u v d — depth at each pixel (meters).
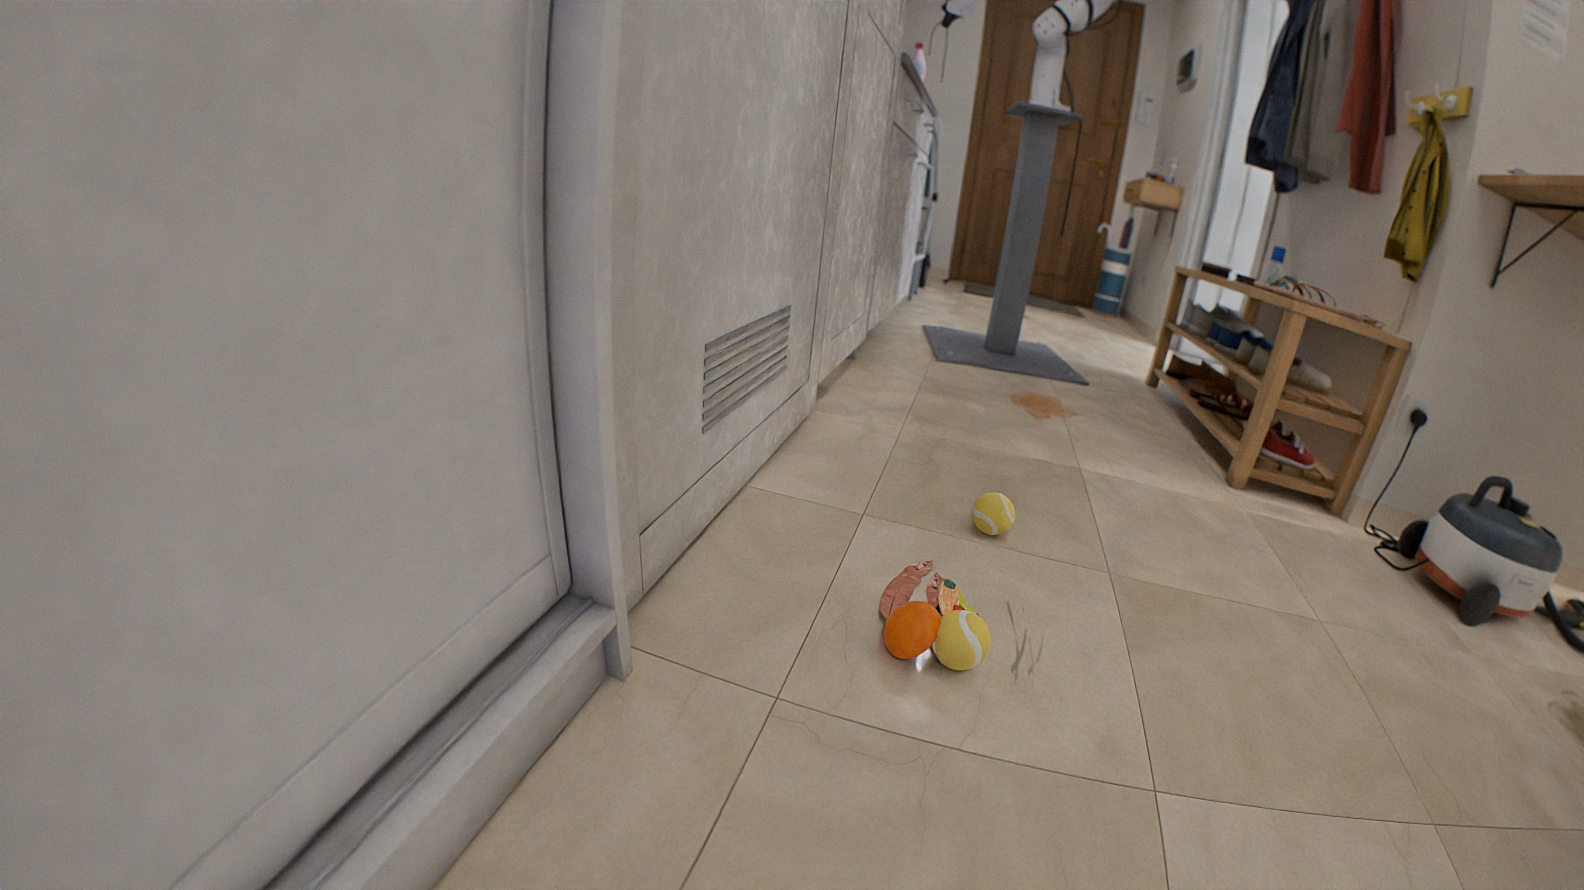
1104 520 0.960
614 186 0.431
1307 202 1.352
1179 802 0.451
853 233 1.263
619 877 0.372
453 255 0.304
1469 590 0.684
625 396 0.533
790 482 0.977
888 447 1.150
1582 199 0.445
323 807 0.260
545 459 0.437
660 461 0.637
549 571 0.472
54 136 0.090
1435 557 0.784
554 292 0.392
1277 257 1.428
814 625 0.664
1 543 0.099
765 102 0.657
